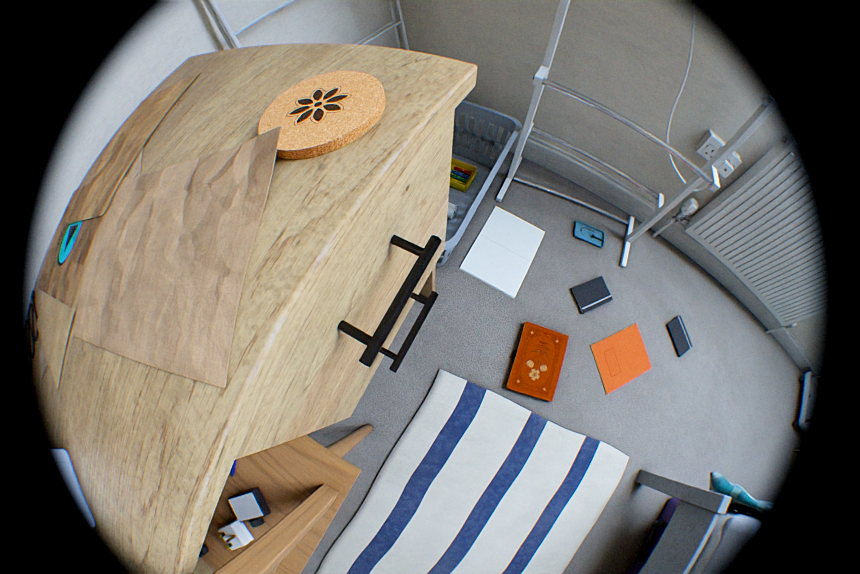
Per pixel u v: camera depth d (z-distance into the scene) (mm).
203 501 112
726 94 346
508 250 941
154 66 233
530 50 629
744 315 845
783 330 716
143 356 131
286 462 376
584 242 953
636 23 368
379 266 278
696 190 644
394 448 779
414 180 251
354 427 805
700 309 866
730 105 361
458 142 1091
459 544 686
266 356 136
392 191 221
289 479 368
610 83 586
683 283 900
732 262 719
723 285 891
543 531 683
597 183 960
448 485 746
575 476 730
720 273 858
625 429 766
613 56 501
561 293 902
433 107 177
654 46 394
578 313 882
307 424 283
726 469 659
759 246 561
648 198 869
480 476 751
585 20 448
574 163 944
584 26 467
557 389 818
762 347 792
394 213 248
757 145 373
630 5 331
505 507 718
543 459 753
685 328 834
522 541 678
